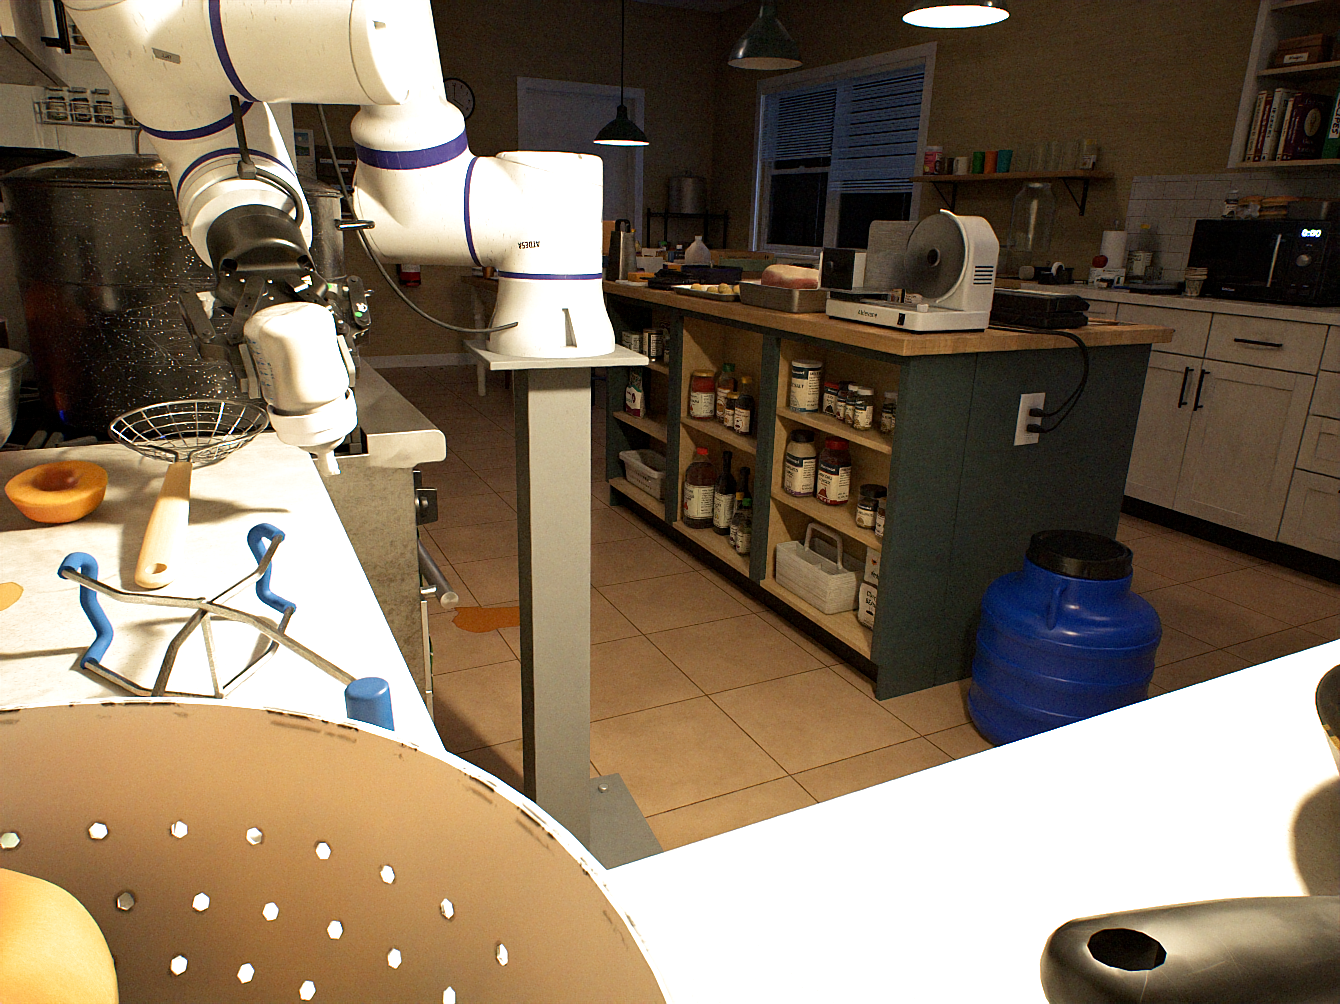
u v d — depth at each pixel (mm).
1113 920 207
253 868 215
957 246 2021
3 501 721
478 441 4713
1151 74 4060
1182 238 4008
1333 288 3164
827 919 314
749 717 2171
